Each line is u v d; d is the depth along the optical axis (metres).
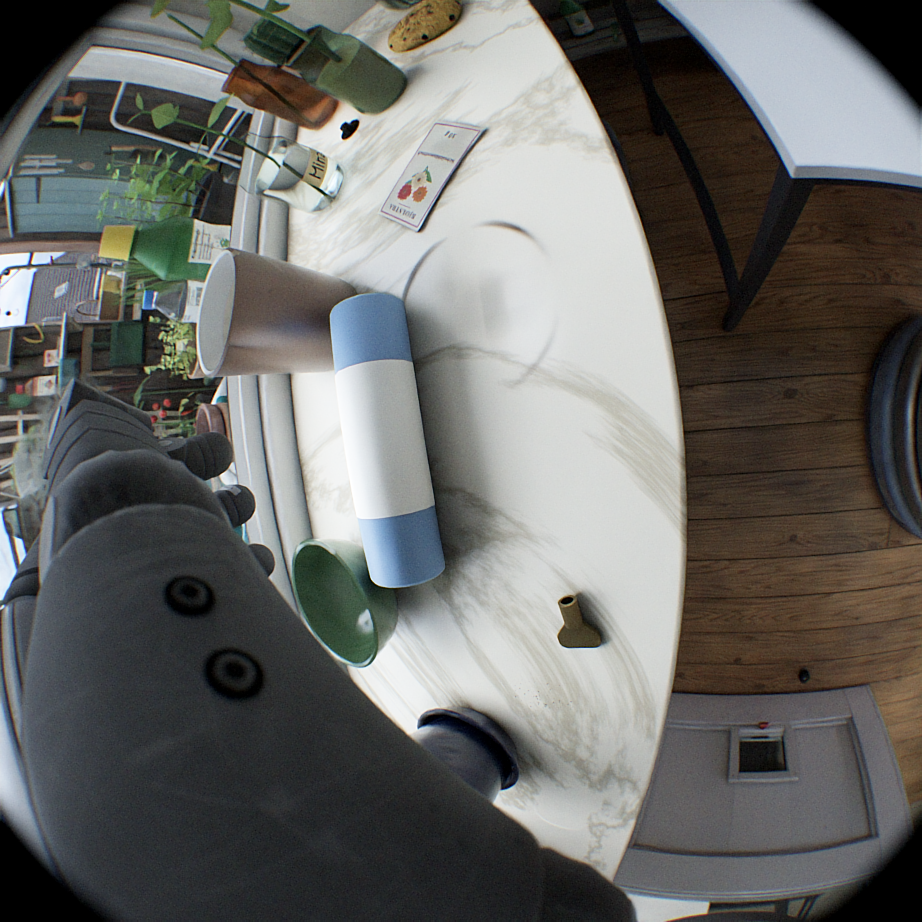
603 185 0.134
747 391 0.747
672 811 0.506
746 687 0.790
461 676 0.232
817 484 0.656
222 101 0.129
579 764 0.187
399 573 0.186
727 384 0.776
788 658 0.709
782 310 0.645
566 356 0.163
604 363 0.153
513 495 0.190
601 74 0.700
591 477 0.165
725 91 0.496
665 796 0.561
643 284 0.136
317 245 0.256
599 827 0.182
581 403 0.162
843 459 0.600
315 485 0.294
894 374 0.403
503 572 0.200
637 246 0.133
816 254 0.538
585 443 0.164
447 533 0.219
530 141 0.147
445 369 0.202
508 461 0.188
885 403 0.435
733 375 0.762
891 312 0.426
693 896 0.245
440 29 0.145
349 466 0.193
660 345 0.137
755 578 0.780
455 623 0.227
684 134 0.645
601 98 0.739
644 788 0.160
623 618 0.163
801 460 0.679
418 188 0.188
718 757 0.614
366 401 0.180
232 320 0.156
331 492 0.281
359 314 0.177
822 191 0.454
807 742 0.489
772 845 0.267
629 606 0.161
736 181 0.611
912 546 0.451
